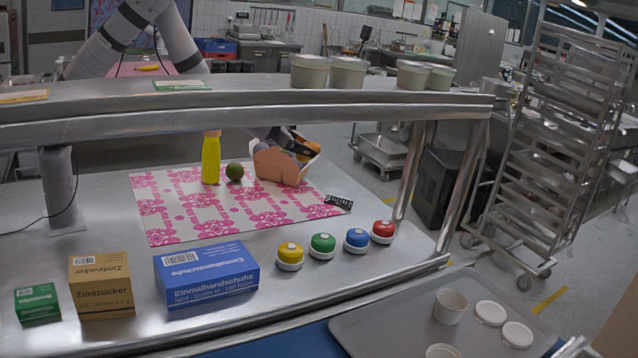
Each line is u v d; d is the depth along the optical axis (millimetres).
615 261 2928
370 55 5957
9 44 3442
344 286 979
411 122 4079
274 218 1216
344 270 1038
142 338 727
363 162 4141
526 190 2558
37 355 612
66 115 497
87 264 734
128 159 2339
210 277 841
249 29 5162
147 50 4386
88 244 954
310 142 1157
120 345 701
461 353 853
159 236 1042
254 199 1303
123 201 1172
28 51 4091
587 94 4807
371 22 6535
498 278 2586
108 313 743
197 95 591
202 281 827
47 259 863
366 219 1293
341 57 850
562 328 2137
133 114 551
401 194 1282
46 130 488
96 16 4066
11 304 701
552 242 2219
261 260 1028
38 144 490
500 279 2578
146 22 779
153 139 2373
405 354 840
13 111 450
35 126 477
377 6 9833
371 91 757
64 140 509
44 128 486
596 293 2488
